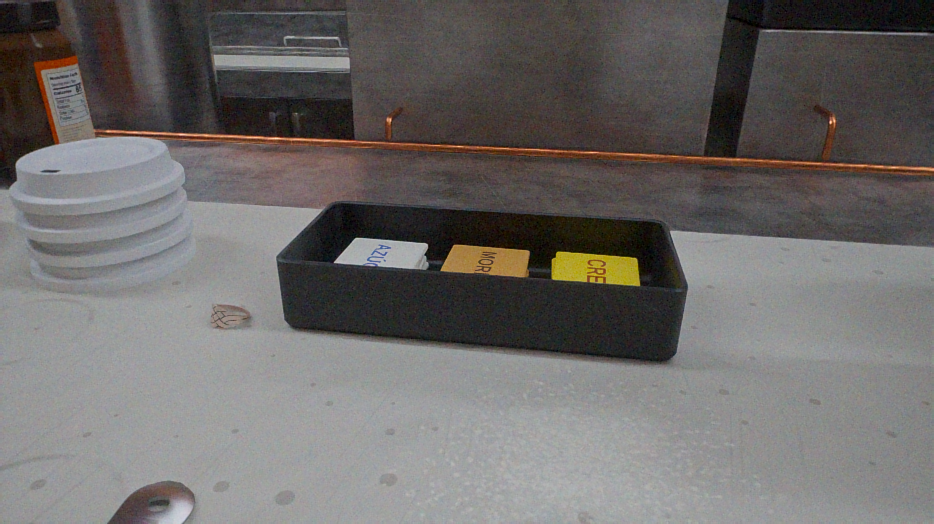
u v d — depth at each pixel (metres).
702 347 0.318
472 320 0.311
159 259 0.390
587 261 0.360
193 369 0.300
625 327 0.299
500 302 0.304
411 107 0.770
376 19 0.733
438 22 0.723
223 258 0.412
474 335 0.315
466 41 0.726
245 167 0.690
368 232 0.398
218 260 0.410
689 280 0.384
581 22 0.698
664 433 0.260
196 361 0.306
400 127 0.783
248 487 0.233
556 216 0.373
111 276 0.372
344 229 0.400
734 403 0.277
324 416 0.270
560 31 0.705
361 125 0.790
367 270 0.309
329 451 0.250
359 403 0.277
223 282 0.382
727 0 0.665
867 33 0.656
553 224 0.375
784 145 0.716
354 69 0.762
